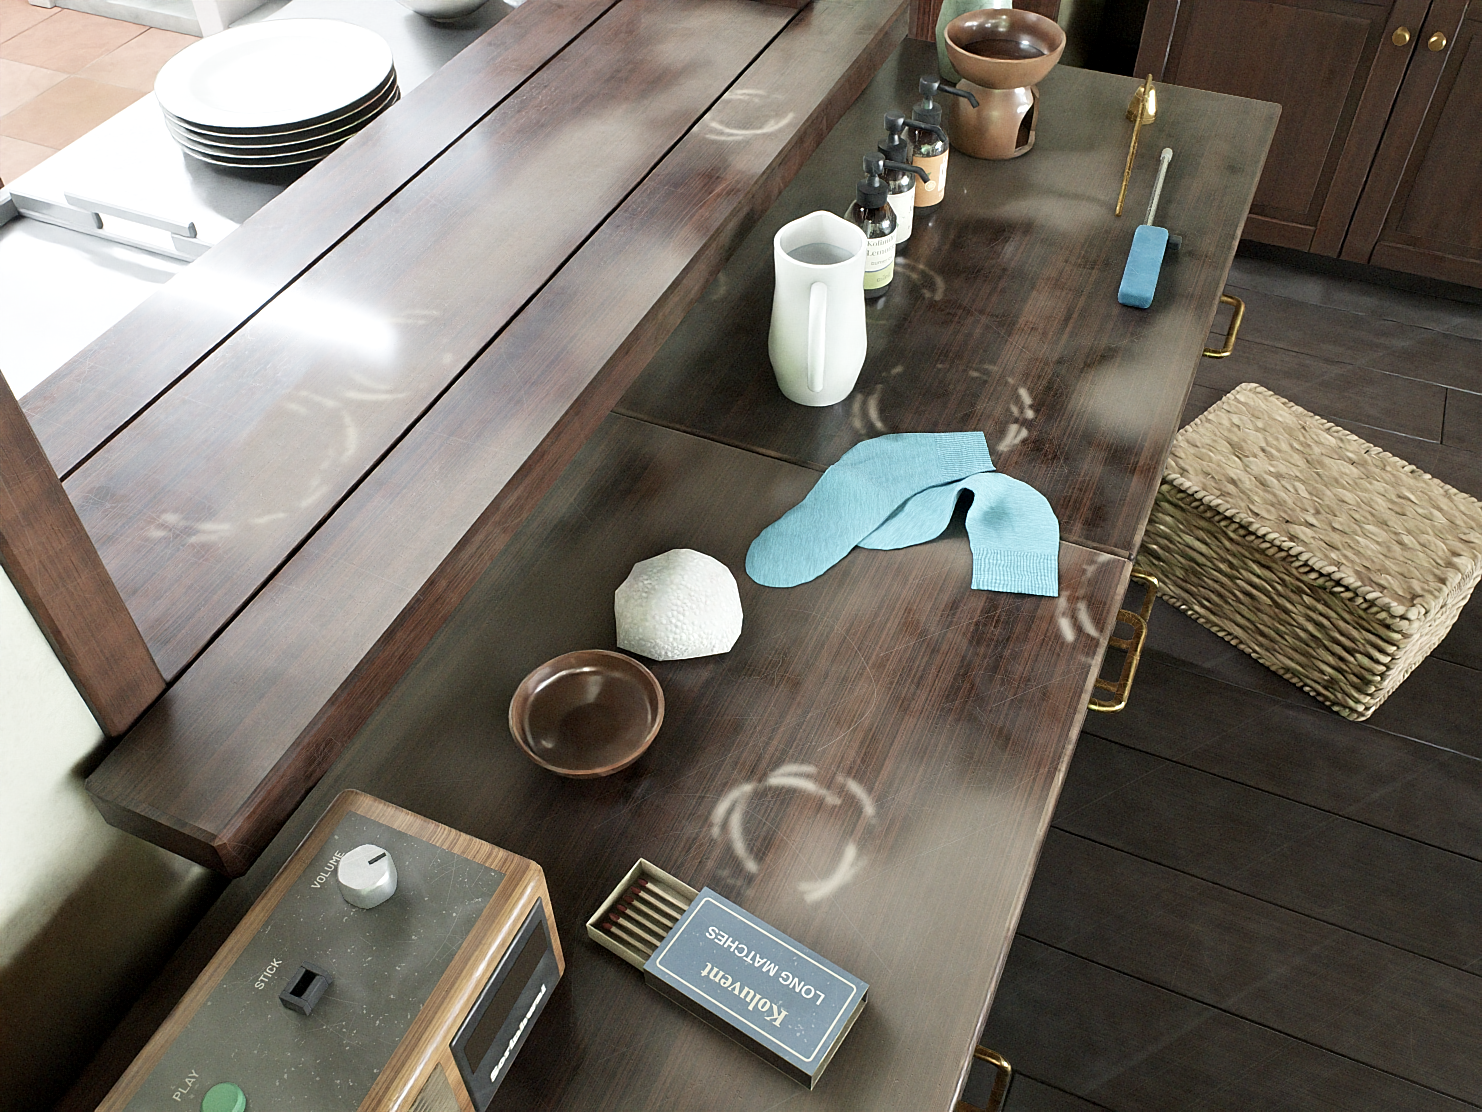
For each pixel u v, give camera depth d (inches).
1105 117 56.01
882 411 42.85
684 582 35.40
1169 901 67.52
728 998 28.26
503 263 38.56
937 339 45.47
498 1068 26.68
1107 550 38.48
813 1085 27.68
